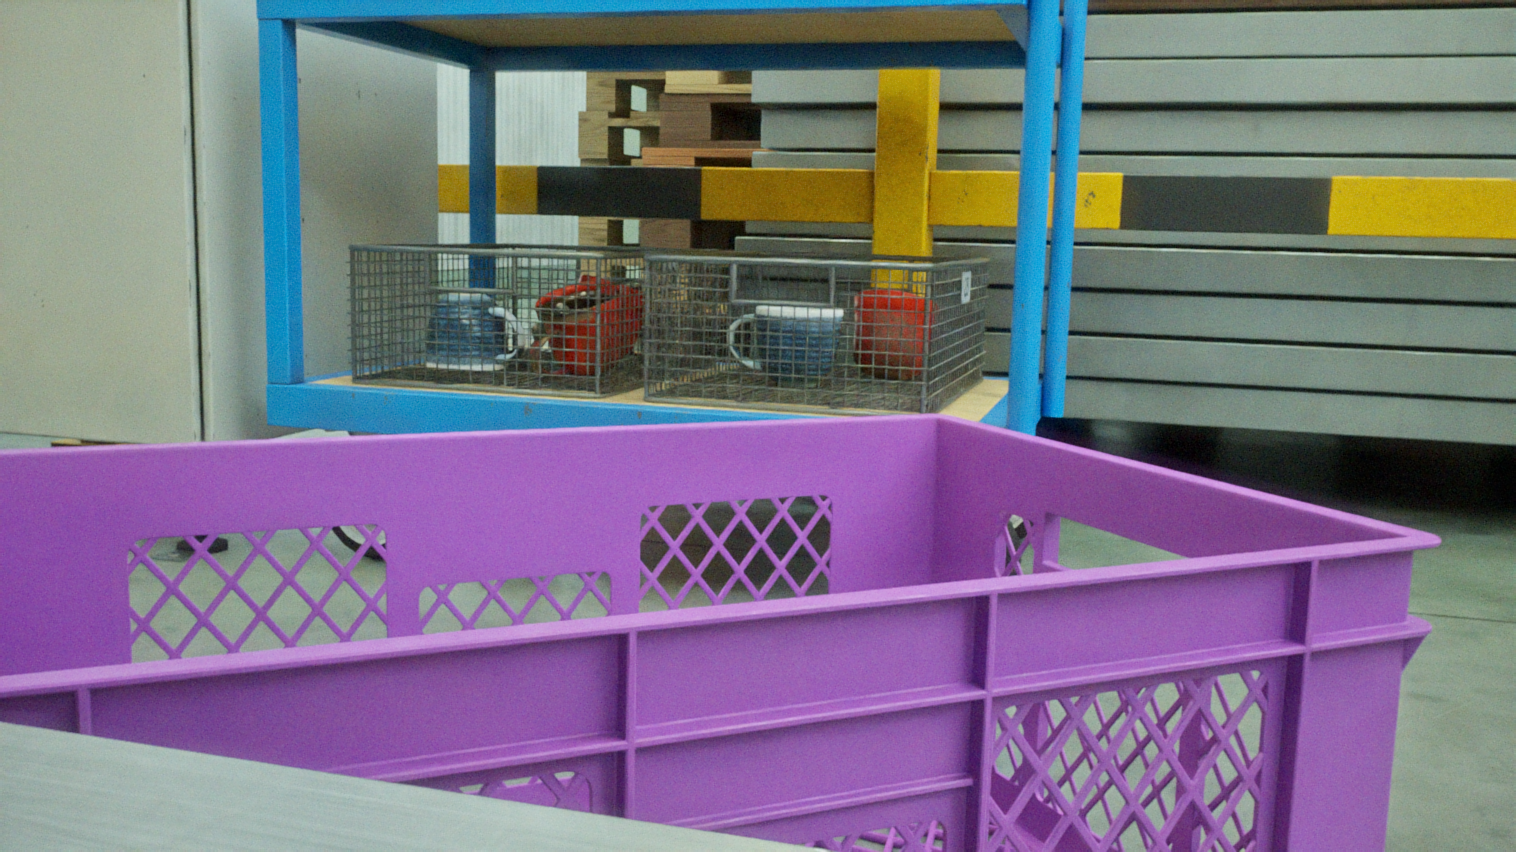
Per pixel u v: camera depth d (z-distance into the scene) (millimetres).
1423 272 1763
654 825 107
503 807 109
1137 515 745
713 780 456
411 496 785
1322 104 1778
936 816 497
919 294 1773
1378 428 1823
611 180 1887
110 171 1448
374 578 1436
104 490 717
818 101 1941
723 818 456
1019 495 844
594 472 829
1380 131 1771
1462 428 1794
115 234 1457
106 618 726
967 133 1919
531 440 810
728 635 451
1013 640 500
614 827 106
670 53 1747
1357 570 570
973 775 495
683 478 854
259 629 1249
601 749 427
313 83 1602
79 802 108
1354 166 1776
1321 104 1778
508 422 1380
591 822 107
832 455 897
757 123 4045
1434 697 1147
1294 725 557
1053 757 516
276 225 1427
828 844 479
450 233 5957
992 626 483
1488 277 1743
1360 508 1955
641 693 440
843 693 473
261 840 102
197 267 1808
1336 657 572
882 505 918
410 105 1810
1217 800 697
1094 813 899
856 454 904
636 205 1881
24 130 1472
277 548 1554
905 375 1548
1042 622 505
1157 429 2706
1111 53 1843
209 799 109
